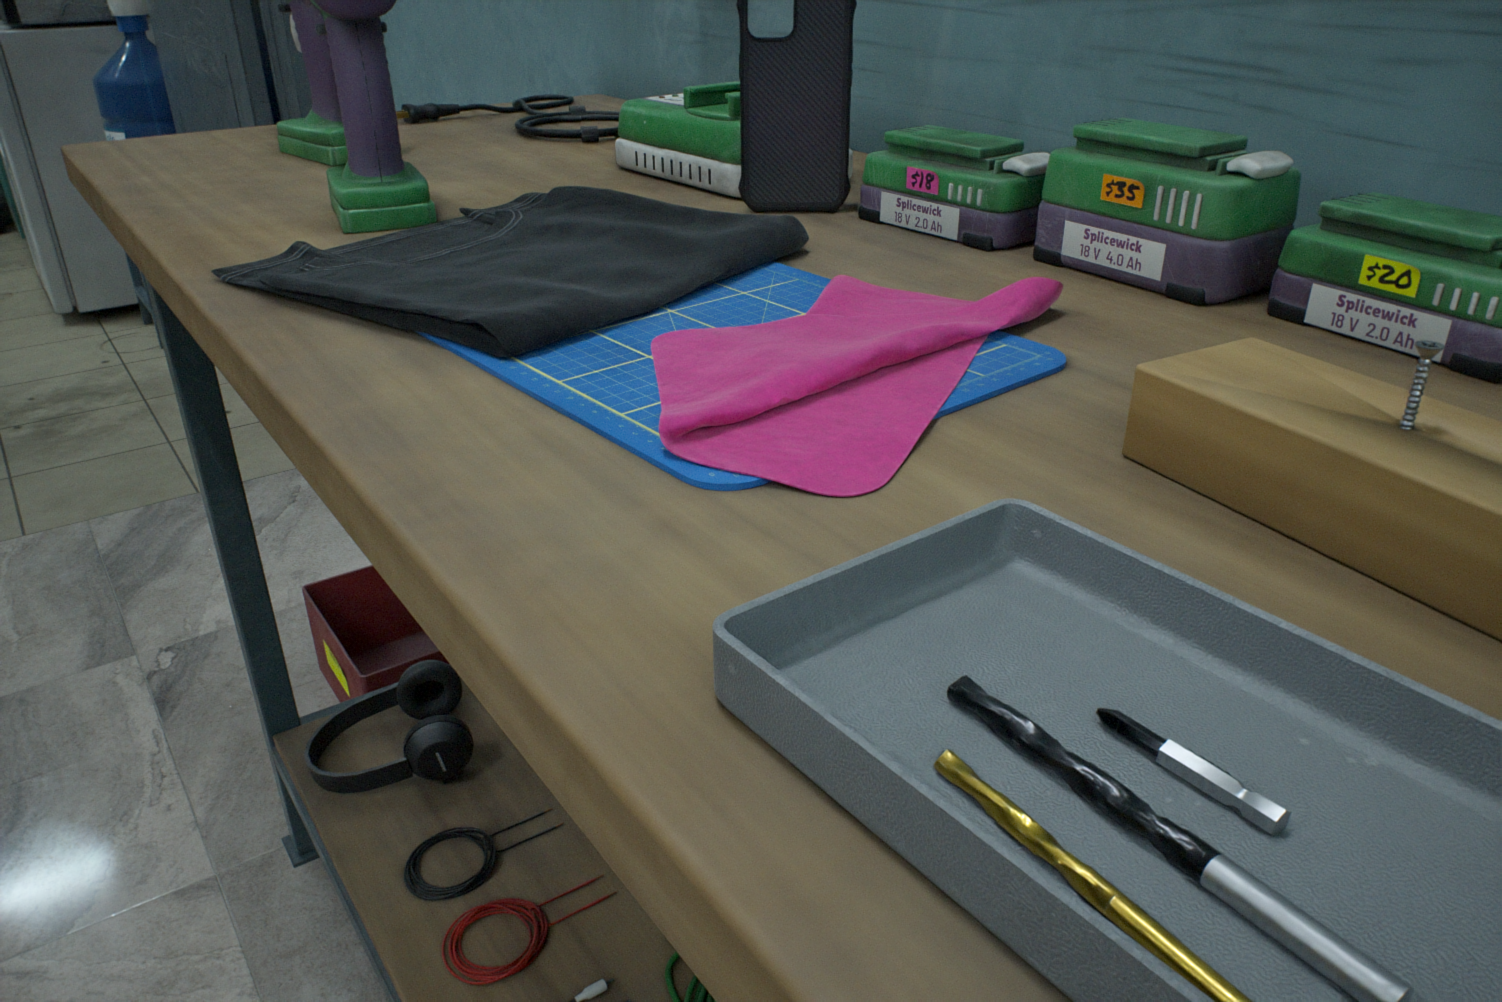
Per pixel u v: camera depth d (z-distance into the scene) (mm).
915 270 671
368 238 752
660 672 312
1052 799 260
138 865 1463
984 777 267
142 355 3216
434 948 1082
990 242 704
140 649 1902
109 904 1405
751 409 454
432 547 377
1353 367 519
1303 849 245
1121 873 240
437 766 1263
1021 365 517
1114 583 327
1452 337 510
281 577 2109
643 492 412
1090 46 799
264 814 1545
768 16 1087
